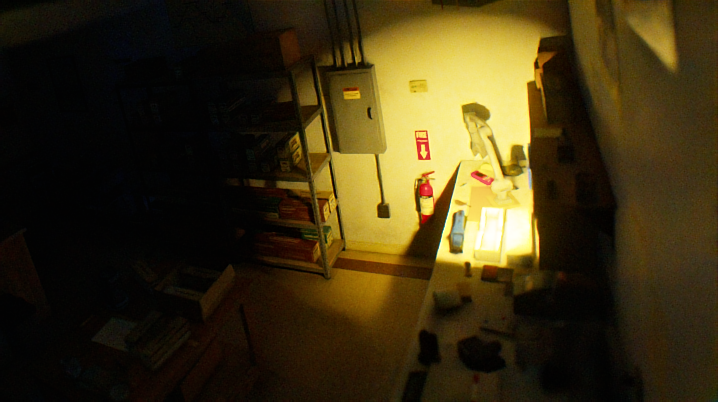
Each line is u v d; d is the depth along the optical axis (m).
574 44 2.548
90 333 2.617
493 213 2.485
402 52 3.387
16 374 3.376
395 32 3.387
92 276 4.615
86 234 5.438
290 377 2.820
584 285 1.646
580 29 2.183
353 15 3.557
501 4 2.894
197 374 2.669
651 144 1.002
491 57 3.005
